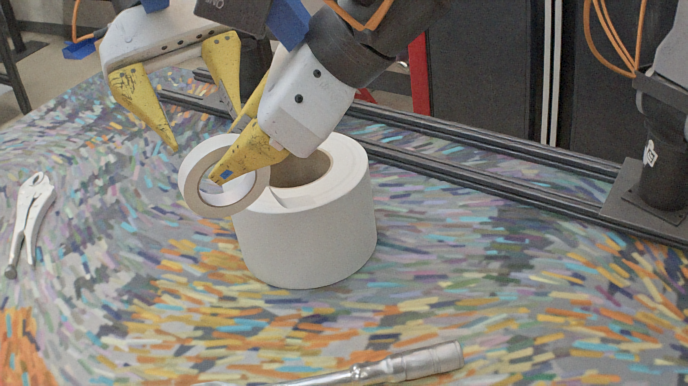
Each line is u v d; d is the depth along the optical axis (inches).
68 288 26.58
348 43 15.12
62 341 23.74
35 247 29.50
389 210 28.72
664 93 21.62
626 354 19.97
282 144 15.62
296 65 15.37
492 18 61.35
